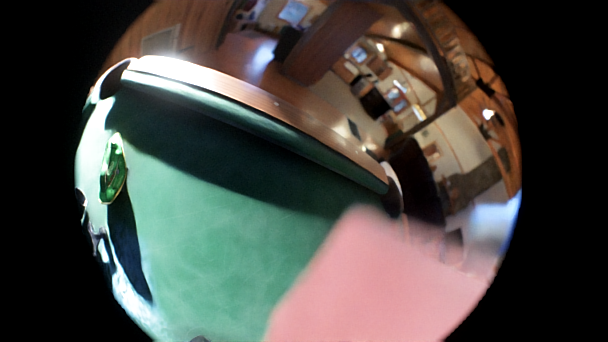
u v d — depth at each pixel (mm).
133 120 99
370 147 2755
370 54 4051
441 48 674
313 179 276
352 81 5042
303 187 253
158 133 133
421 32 670
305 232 213
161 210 108
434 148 4834
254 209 186
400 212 387
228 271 126
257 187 203
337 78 4609
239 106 194
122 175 67
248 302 114
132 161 92
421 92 4718
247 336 76
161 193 115
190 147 163
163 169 127
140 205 87
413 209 2063
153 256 74
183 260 99
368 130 3292
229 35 1988
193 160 160
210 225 142
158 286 55
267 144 249
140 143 107
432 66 1359
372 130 3579
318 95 2420
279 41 1874
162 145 134
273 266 160
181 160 149
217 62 1326
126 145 86
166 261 83
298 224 213
